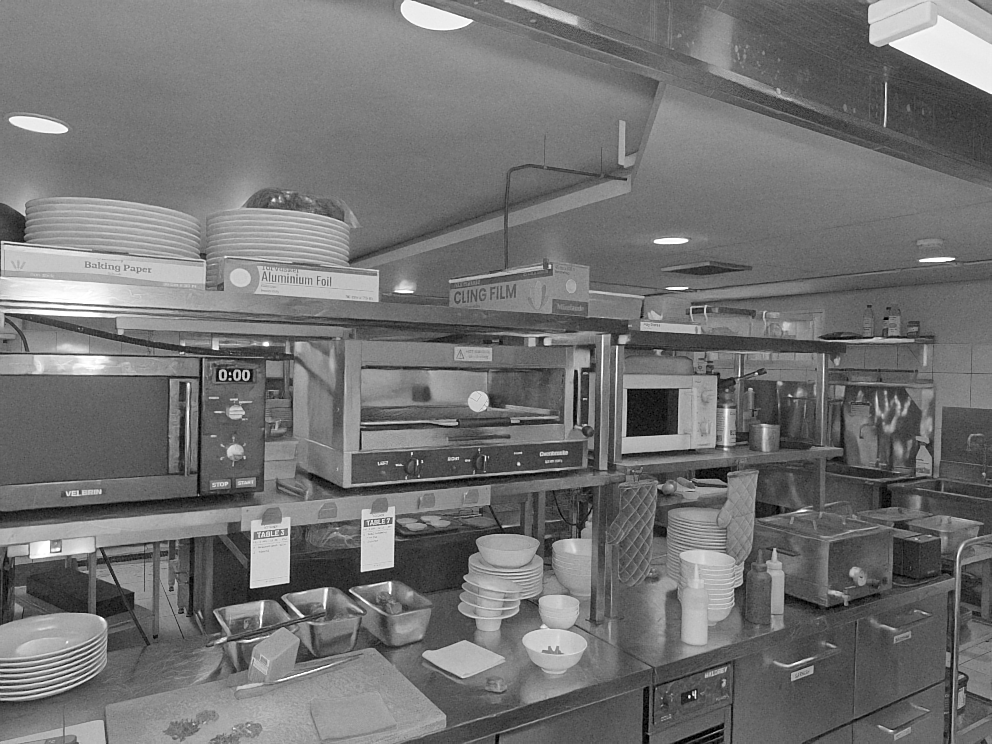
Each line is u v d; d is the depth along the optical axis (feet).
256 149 8.561
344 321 5.863
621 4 2.251
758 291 18.778
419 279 17.611
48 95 6.917
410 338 13.980
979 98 3.241
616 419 6.619
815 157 6.847
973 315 15.583
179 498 4.851
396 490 5.317
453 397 7.179
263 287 4.685
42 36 5.636
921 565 8.063
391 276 17.107
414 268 15.560
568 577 7.155
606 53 2.226
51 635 5.238
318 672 5.148
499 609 6.116
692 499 12.766
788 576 7.299
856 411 17.828
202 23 5.363
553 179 9.669
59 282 4.027
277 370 22.786
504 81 6.348
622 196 8.577
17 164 9.457
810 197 8.438
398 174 9.573
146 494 4.483
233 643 5.280
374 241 14.966
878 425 17.347
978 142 3.544
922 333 16.511
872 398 17.483
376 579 9.354
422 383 6.987
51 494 4.207
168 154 8.848
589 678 5.378
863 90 2.989
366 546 5.063
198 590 12.799
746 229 10.454
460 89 6.554
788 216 9.509
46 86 6.686
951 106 3.345
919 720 7.686
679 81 2.427
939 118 3.332
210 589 11.372
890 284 16.696
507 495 6.192
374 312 5.064
